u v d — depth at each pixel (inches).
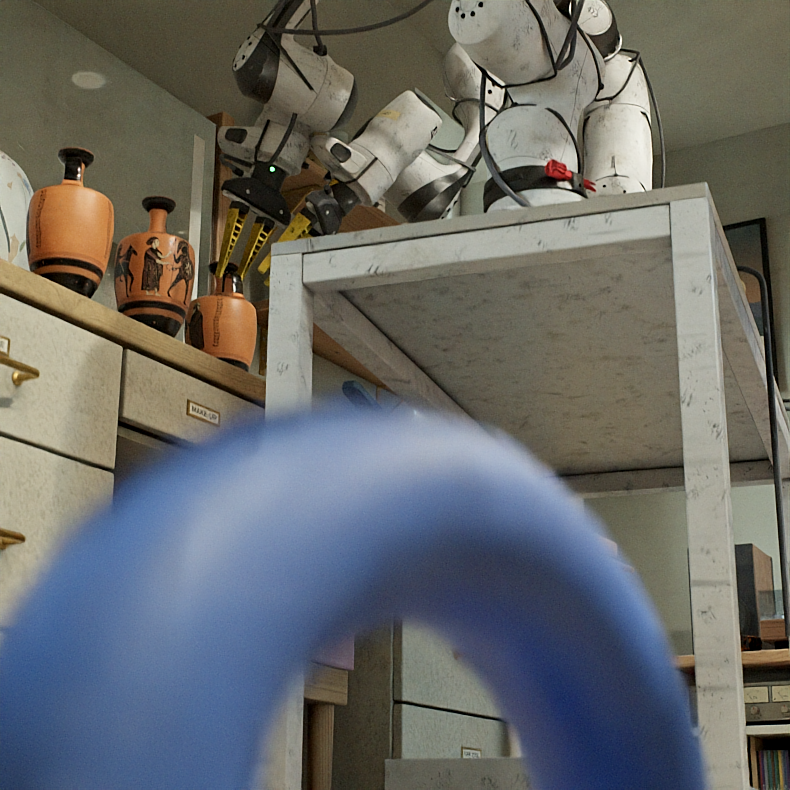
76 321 65.27
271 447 6.67
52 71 92.99
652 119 161.97
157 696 5.53
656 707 9.70
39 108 91.41
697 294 55.67
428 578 7.46
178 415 70.40
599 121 93.22
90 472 64.44
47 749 5.38
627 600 9.40
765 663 129.02
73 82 94.59
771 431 62.63
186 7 111.38
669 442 89.97
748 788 50.94
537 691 9.31
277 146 83.77
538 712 9.50
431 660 87.85
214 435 6.84
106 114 97.00
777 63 150.42
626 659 9.40
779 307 157.17
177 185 102.57
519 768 58.54
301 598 6.24
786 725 126.88
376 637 86.16
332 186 85.06
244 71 80.02
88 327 66.00
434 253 60.12
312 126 82.97
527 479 8.45
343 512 6.65
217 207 105.97
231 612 5.88
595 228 57.99
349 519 6.66
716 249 58.59
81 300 65.39
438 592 7.71
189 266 74.87
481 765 59.10
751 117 161.35
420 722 85.65
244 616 5.91
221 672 5.72
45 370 62.96
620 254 58.66
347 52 132.02
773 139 162.79
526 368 76.68
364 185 84.52
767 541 151.06
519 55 69.43
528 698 9.40
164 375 69.94
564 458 93.73
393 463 7.19
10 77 89.56
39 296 63.10
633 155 91.65
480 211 161.30
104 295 94.07
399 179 88.31
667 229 56.93
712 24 143.52
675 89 155.64
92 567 5.87
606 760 9.69
